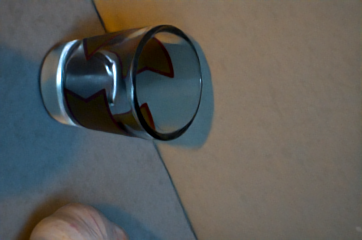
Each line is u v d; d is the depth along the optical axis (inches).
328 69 16.91
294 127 18.10
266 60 17.49
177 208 20.56
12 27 16.92
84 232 16.32
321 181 18.57
